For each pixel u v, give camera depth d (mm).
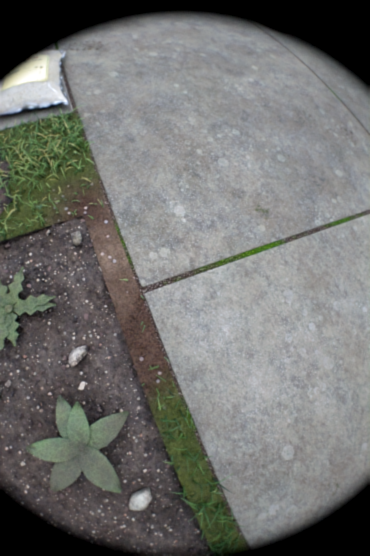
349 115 733
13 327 370
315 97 724
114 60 613
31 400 363
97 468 318
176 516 341
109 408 371
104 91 561
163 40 692
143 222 461
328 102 731
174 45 688
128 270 426
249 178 541
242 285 455
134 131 530
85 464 319
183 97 598
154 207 475
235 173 539
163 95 588
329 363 436
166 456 364
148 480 347
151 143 526
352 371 438
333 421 402
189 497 332
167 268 440
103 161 490
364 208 585
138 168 498
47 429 356
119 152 504
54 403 366
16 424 348
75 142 478
